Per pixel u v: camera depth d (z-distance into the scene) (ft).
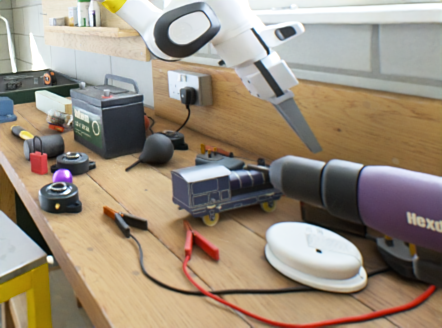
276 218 2.554
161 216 2.612
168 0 4.863
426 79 2.564
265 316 1.826
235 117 3.700
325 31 3.053
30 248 2.722
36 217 2.869
